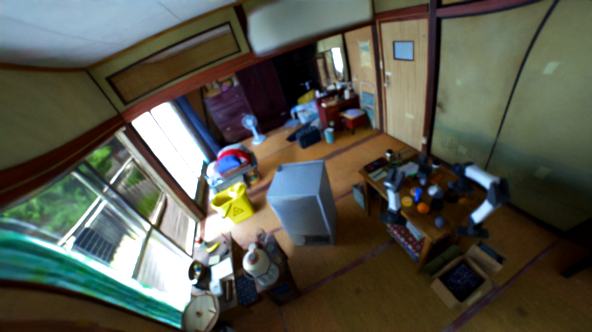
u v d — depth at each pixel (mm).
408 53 2168
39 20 775
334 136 3809
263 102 4498
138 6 973
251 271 1271
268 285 1427
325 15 468
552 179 1270
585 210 1187
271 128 4904
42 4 701
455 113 1963
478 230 980
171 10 1271
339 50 3204
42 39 907
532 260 1278
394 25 2126
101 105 1644
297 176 1759
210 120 4797
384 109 3121
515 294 1168
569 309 1058
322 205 1617
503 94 1402
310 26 482
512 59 1240
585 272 1159
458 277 1276
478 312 1171
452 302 1163
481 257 1267
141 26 1294
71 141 1187
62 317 801
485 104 1593
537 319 1054
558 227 1345
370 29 2528
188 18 1674
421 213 1272
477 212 939
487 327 1093
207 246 2061
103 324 923
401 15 1936
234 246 2105
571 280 1143
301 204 1640
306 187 1609
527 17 1088
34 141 990
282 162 3615
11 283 724
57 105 1200
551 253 1273
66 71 1351
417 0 1687
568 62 1008
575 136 1091
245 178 3370
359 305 1512
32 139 985
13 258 768
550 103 1128
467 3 1340
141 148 2143
